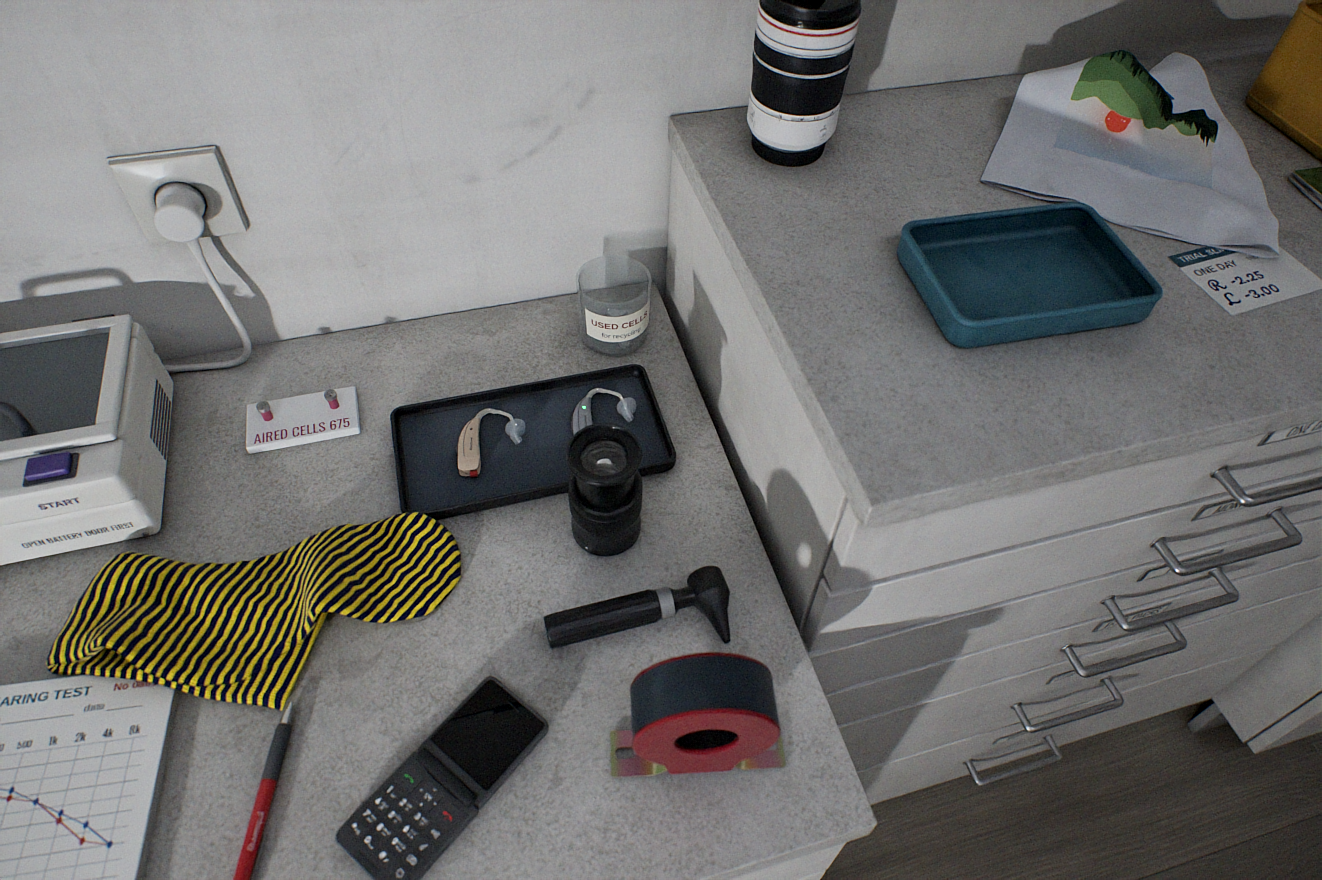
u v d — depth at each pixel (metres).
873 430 0.590
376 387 0.860
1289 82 0.836
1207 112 0.826
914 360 0.634
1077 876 1.305
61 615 0.693
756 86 0.743
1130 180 0.789
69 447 0.681
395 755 0.636
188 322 0.849
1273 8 0.944
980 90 0.884
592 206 0.883
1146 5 0.893
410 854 0.583
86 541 0.714
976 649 0.865
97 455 0.683
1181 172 0.792
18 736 0.622
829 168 0.784
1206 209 0.752
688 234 0.853
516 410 0.843
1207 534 0.807
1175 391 0.626
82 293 0.794
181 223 0.723
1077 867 1.313
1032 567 0.744
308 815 0.607
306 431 0.809
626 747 0.645
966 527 0.647
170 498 0.767
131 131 0.700
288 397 0.847
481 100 0.765
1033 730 1.043
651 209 0.907
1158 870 1.316
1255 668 1.302
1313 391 0.633
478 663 0.683
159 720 0.634
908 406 0.605
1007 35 0.872
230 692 0.651
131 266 0.788
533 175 0.837
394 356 0.888
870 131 0.826
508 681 0.675
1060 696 1.097
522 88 0.768
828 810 0.625
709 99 0.830
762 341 0.701
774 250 0.707
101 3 0.628
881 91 0.874
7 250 0.744
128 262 0.784
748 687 0.561
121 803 0.597
